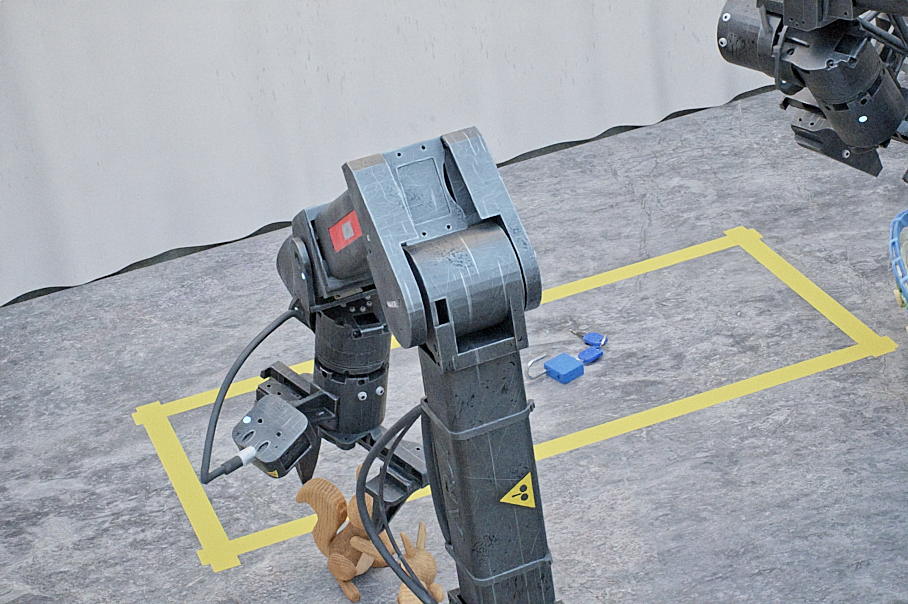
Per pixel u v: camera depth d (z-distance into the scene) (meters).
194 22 2.059
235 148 2.135
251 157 2.154
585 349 1.888
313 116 2.168
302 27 2.119
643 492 1.676
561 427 1.776
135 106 2.081
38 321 2.063
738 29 1.500
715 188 2.146
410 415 1.252
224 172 2.138
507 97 2.238
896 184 2.105
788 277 1.961
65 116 2.048
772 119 2.279
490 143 2.251
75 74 2.037
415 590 1.315
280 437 1.447
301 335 1.974
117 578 1.657
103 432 1.859
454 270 1.160
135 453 1.821
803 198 2.102
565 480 1.704
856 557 1.567
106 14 2.025
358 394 1.478
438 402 1.208
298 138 2.154
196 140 2.114
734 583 1.556
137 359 1.971
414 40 2.165
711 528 1.621
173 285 2.098
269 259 2.123
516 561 1.247
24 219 2.088
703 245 2.038
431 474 1.269
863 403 1.754
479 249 1.169
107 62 2.047
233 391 1.896
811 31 1.474
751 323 1.894
